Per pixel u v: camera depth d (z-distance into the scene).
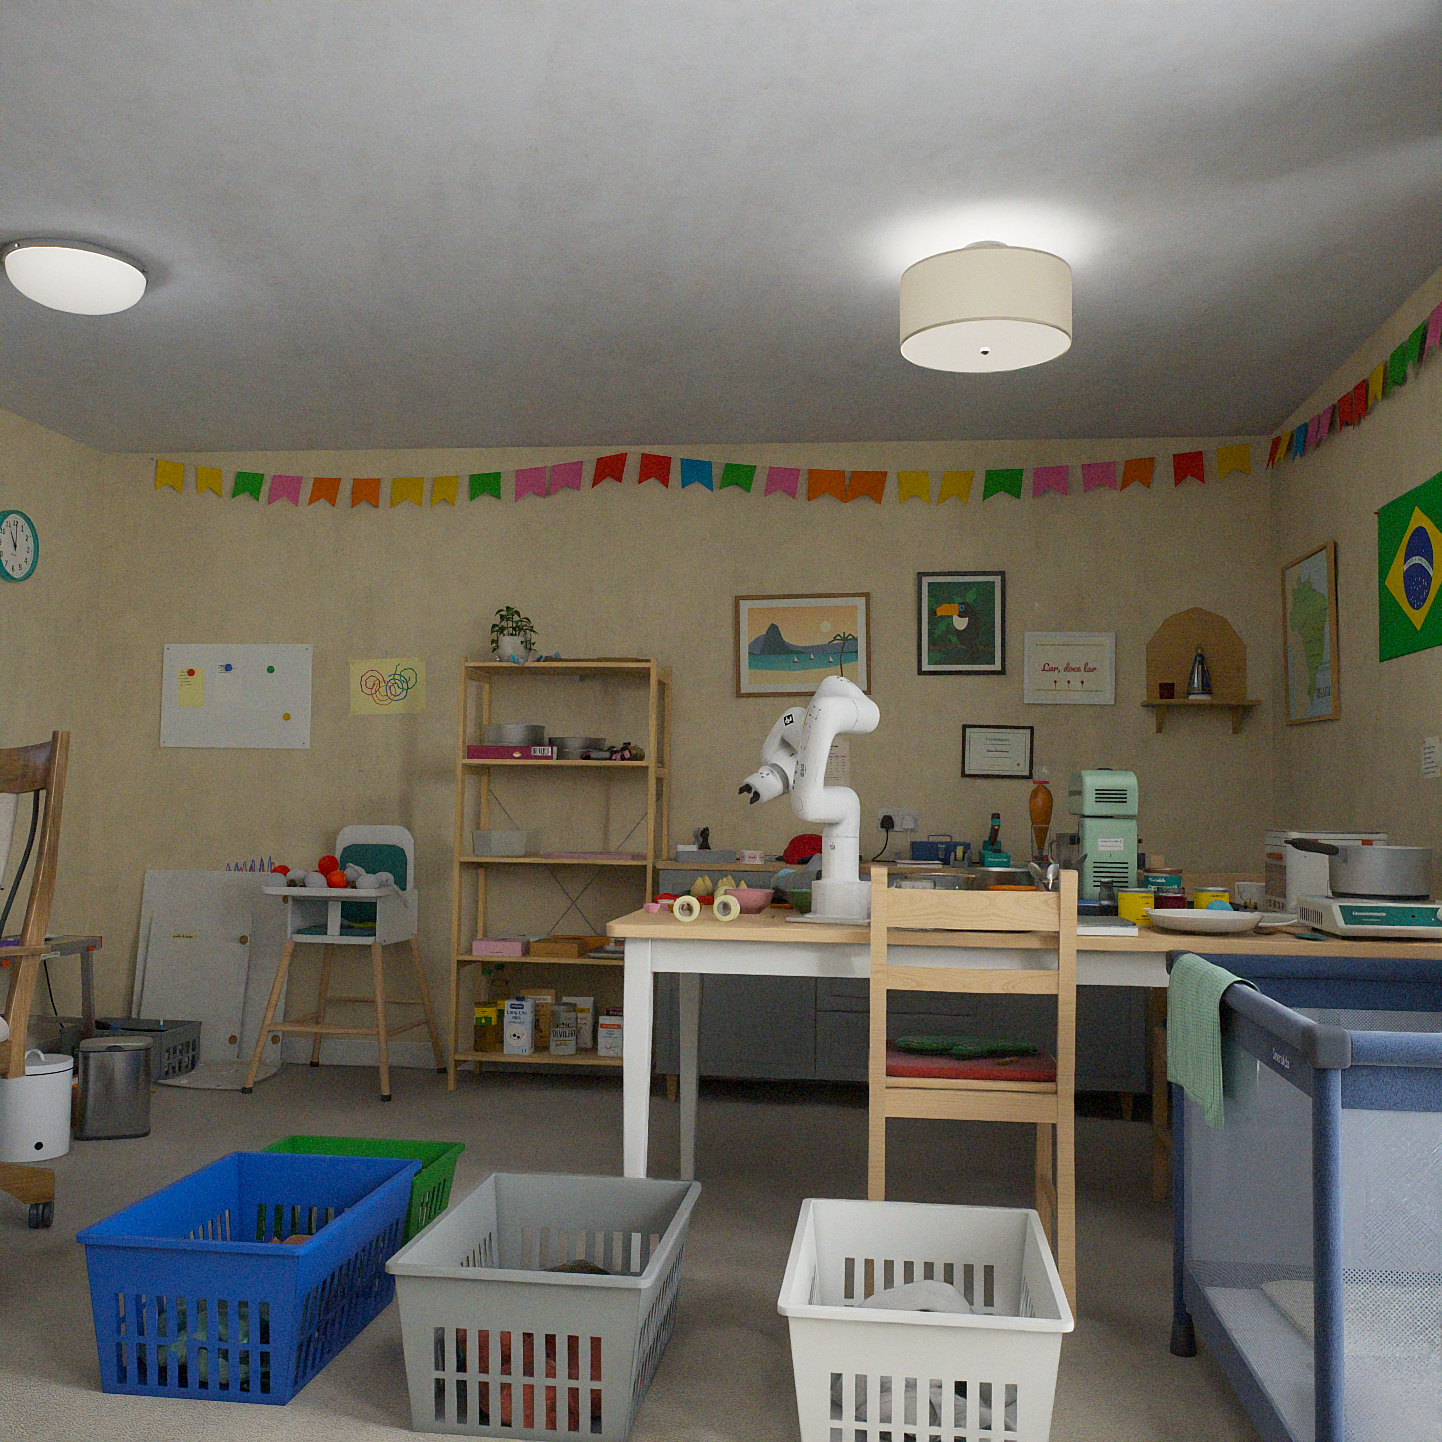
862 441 5.228
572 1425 2.244
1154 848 5.020
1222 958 2.666
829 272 3.566
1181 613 5.048
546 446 5.375
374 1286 2.732
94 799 5.513
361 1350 2.595
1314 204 3.121
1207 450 5.083
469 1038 5.275
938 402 4.705
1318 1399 1.742
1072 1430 2.309
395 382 4.573
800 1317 2.098
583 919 5.251
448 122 2.803
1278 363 4.238
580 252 3.460
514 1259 2.775
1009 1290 2.584
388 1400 2.383
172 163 3.005
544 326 4.008
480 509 5.397
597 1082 5.080
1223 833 4.995
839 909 3.053
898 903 2.836
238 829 5.435
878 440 5.210
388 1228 2.774
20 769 3.402
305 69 2.607
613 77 2.619
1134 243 3.352
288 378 4.547
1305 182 3.012
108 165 3.020
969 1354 2.070
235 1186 2.911
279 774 5.429
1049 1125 3.164
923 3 2.361
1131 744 5.052
